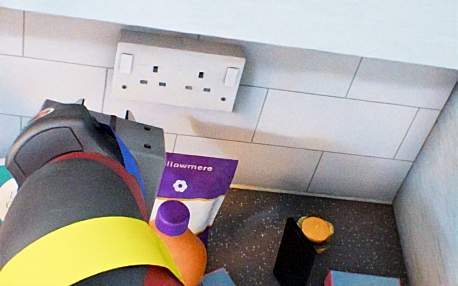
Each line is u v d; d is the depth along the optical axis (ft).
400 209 3.834
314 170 3.748
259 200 3.779
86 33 3.128
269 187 3.826
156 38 3.122
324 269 3.588
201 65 3.150
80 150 1.823
